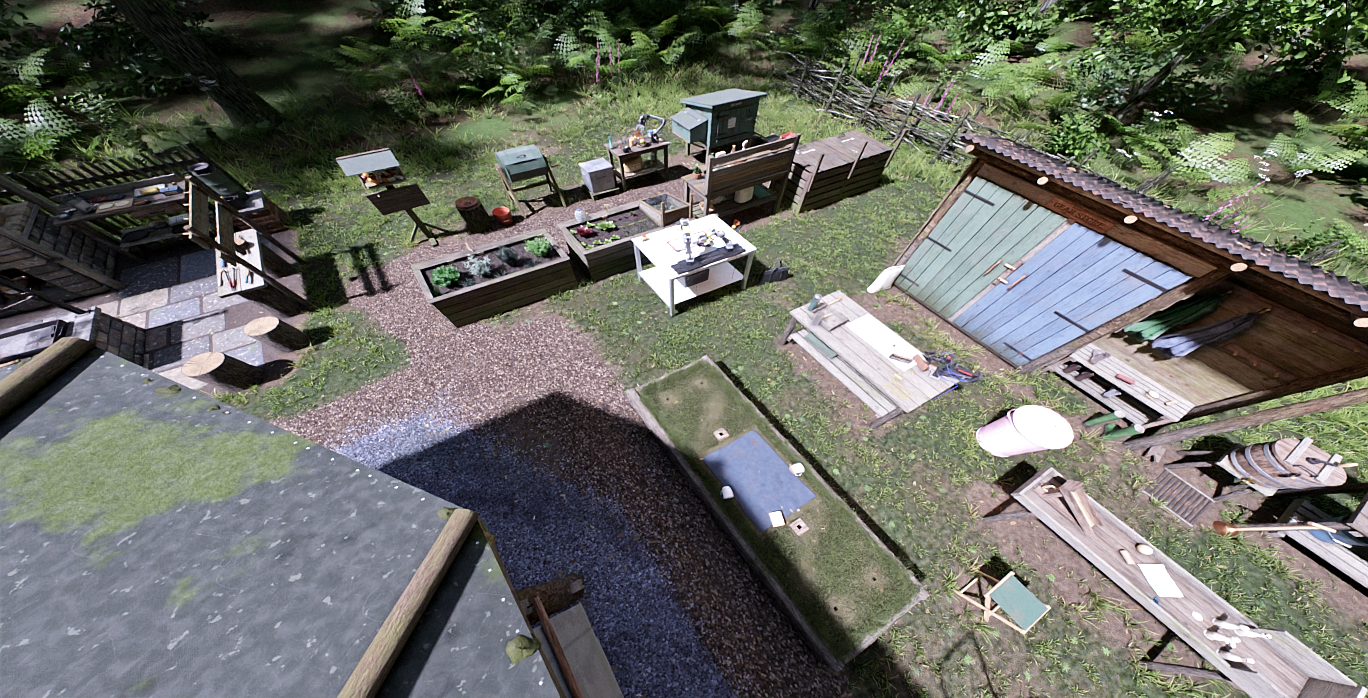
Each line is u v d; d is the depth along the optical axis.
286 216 5.939
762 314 4.974
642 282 5.271
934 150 7.137
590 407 4.125
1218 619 2.638
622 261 5.209
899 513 3.558
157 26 5.863
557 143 7.479
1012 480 3.765
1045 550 3.402
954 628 3.051
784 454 3.516
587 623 2.168
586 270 5.199
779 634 3.002
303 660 1.099
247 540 1.299
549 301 5.019
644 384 3.944
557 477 3.678
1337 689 2.334
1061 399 4.324
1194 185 6.744
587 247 4.845
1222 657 2.507
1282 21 5.232
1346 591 3.269
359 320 4.758
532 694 1.182
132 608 1.129
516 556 3.279
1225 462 3.483
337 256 5.427
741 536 3.088
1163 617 2.618
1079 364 4.307
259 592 1.200
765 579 2.978
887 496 3.647
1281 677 2.461
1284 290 2.641
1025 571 3.296
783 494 3.303
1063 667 2.923
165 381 1.706
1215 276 2.860
